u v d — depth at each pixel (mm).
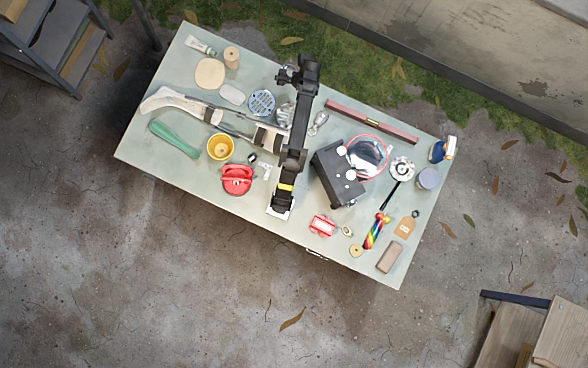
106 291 2912
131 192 2985
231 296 2941
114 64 3071
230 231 2985
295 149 1829
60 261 2919
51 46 2616
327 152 2099
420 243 3029
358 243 2248
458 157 3102
